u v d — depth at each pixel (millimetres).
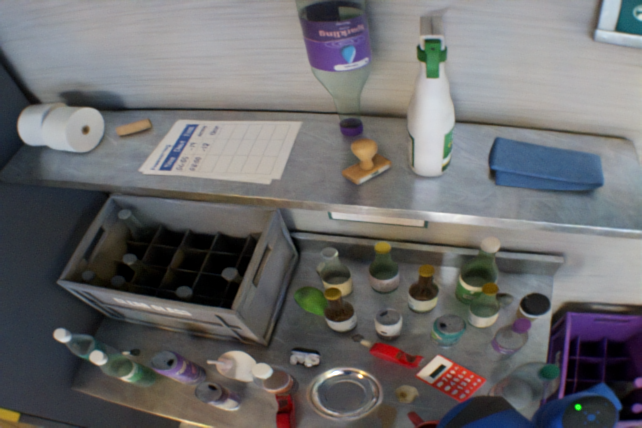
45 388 995
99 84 839
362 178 668
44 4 659
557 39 568
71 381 1094
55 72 823
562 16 531
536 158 653
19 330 923
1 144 832
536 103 686
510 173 653
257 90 789
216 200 715
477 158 689
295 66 724
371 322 1105
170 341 1121
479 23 578
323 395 982
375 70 700
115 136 825
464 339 1045
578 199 618
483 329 1056
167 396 1018
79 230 1111
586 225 587
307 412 967
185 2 633
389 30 624
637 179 628
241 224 1121
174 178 730
